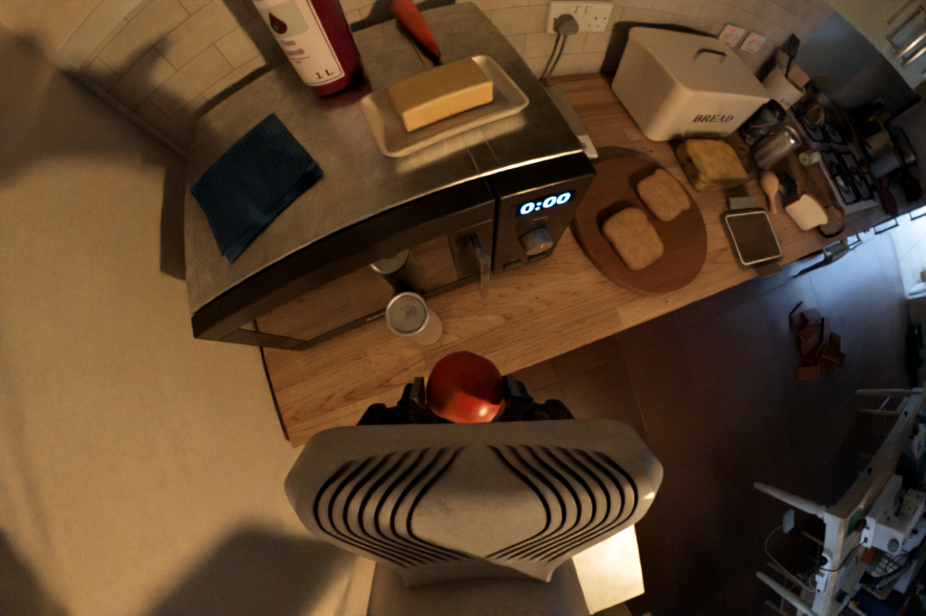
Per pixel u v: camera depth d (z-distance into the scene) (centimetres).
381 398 58.4
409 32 30.1
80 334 19.6
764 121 47.5
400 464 6.7
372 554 7.1
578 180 30.4
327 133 30.7
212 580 27.9
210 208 30.0
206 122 31.7
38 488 9.2
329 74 27.1
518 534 6.8
